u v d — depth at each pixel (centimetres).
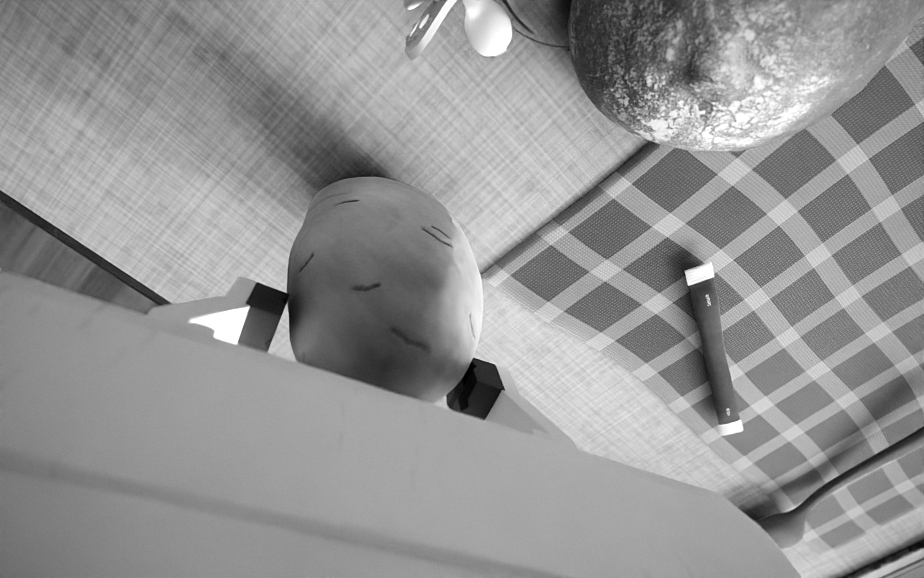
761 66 13.5
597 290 23.8
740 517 12.6
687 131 16.1
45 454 6.2
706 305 23.6
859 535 33.6
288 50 18.6
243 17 18.0
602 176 21.2
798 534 31.4
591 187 21.4
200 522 6.6
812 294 24.3
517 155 20.7
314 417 8.9
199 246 22.3
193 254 22.5
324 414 9.1
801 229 22.6
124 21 18.0
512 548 8.3
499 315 24.5
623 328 24.9
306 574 6.6
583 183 21.3
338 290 13.3
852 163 21.2
